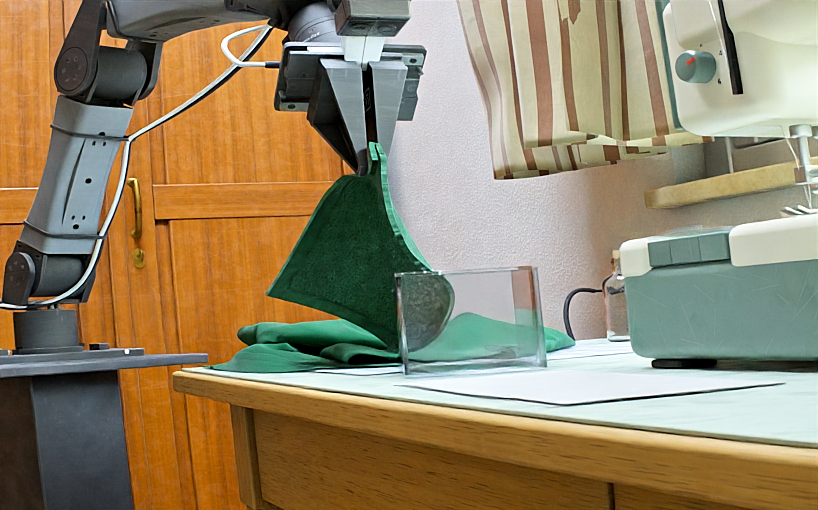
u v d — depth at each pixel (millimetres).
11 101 1782
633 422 363
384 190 773
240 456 955
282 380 731
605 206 1400
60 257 1175
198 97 1128
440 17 1797
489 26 1271
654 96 1072
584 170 1439
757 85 586
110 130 1136
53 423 1135
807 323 504
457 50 1749
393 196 2013
